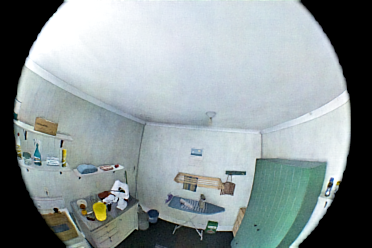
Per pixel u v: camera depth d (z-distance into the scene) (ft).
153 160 6.349
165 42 0.939
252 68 1.065
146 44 0.960
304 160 1.364
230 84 1.606
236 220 3.533
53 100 1.174
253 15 0.352
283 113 2.061
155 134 6.873
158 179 5.864
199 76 1.568
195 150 5.822
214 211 3.572
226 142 5.477
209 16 0.537
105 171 3.160
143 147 6.839
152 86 2.081
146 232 3.120
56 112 1.369
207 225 3.730
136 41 0.892
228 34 0.693
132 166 5.922
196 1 0.392
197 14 0.538
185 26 0.700
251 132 5.150
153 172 6.095
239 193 4.302
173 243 2.595
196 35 0.803
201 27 0.688
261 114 2.612
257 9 0.263
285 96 1.318
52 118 1.208
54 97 1.196
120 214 2.320
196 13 0.528
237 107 2.528
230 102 2.322
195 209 3.812
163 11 0.518
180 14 0.556
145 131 7.177
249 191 4.139
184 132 6.356
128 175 5.417
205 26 0.666
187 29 0.737
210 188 4.909
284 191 1.241
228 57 1.025
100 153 3.491
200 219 4.318
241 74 1.269
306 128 1.505
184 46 0.988
